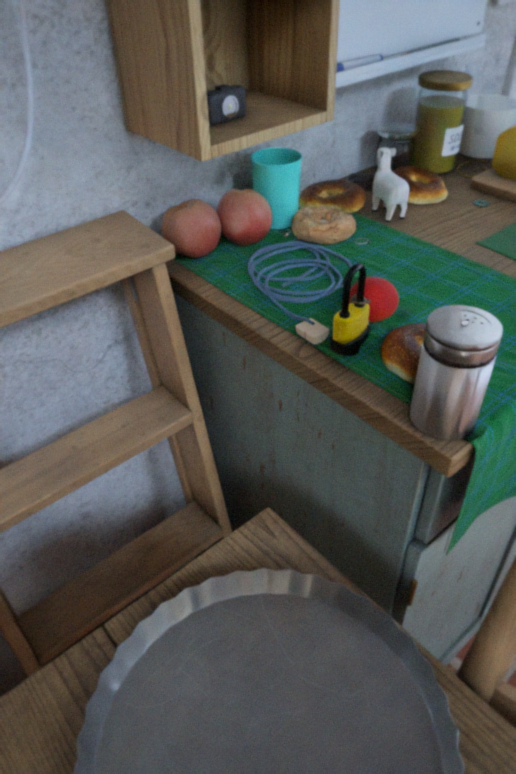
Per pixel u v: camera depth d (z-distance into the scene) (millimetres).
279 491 875
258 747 457
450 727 445
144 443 811
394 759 449
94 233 754
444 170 1052
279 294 765
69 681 499
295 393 723
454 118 995
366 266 815
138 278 789
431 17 1006
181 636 526
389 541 709
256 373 774
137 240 744
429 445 561
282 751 455
